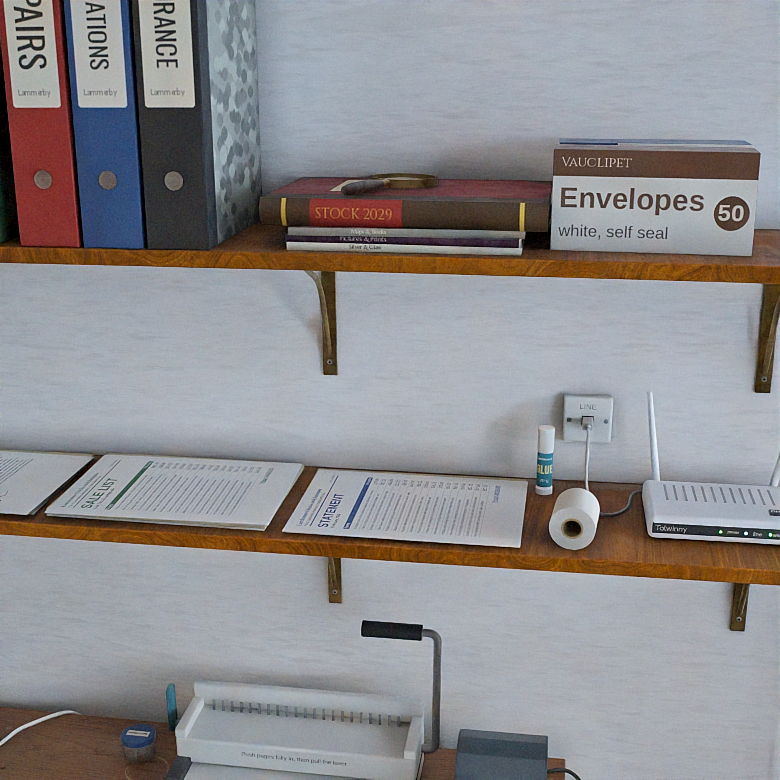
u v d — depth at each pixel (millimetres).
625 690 1642
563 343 1499
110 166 1265
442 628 1658
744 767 1651
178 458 1606
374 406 1568
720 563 1304
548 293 1481
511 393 1531
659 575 1309
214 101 1273
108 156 1262
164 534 1395
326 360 1554
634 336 1481
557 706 1668
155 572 1705
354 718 1631
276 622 1699
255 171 1459
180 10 1200
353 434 1586
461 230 1246
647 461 1531
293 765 1568
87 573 1725
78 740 1703
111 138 1255
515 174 1441
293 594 1679
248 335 1565
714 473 1521
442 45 1406
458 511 1440
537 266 1222
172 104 1233
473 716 1696
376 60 1425
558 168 1244
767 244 1306
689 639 1602
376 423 1575
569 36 1380
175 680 1760
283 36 1433
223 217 1327
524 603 1625
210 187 1272
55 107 1254
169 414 1621
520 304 1492
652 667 1624
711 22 1349
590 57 1383
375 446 1586
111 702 1792
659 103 1387
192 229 1273
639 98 1389
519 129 1423
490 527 1392
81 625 1756
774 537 1336
